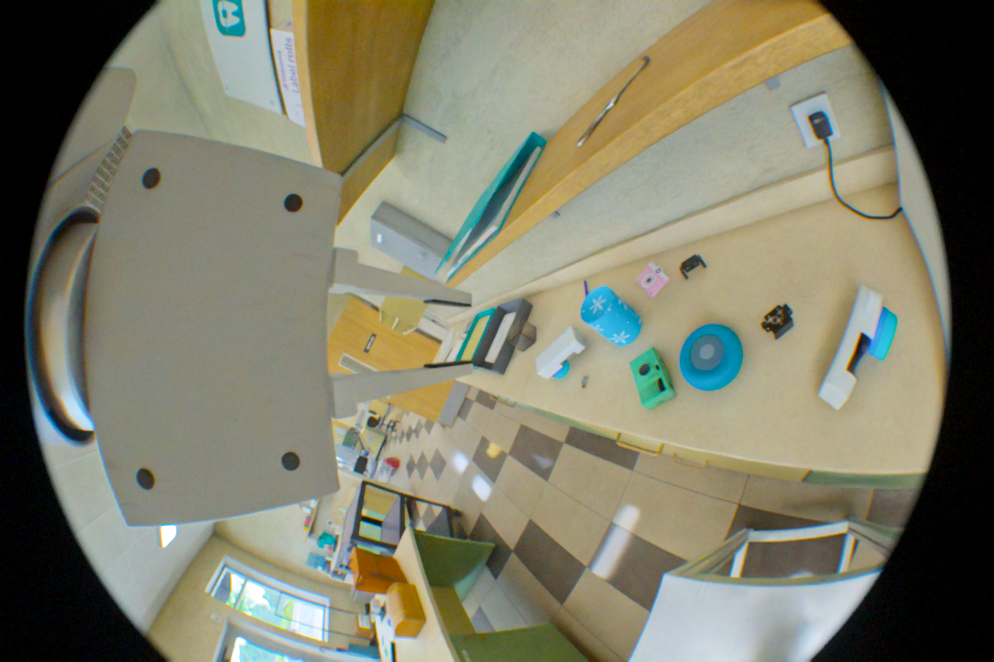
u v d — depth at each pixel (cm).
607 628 64.5
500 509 185.5
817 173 16.2
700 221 43.4
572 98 35.3
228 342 5.0
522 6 21.2
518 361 99.1
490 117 45.9
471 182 68.2
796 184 21.3
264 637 94.7
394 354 335.2
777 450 19.3
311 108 23.2
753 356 28.8
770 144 20.8
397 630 65.3
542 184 30.7
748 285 33.3
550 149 38.9
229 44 21.7
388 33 22.5
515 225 34.7
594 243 70.8
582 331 74.1
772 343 26.2
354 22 15.8
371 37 20.7
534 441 198.8
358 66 24.2
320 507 287.2
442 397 356.5
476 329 154.9
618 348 58.5
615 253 67.8
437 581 142.3
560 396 68.8
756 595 9.5
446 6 23.2
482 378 120.6
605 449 138.7
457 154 59.7
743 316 32.8
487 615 120.5
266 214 5.7
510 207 40.3
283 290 6.4
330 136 32.0
